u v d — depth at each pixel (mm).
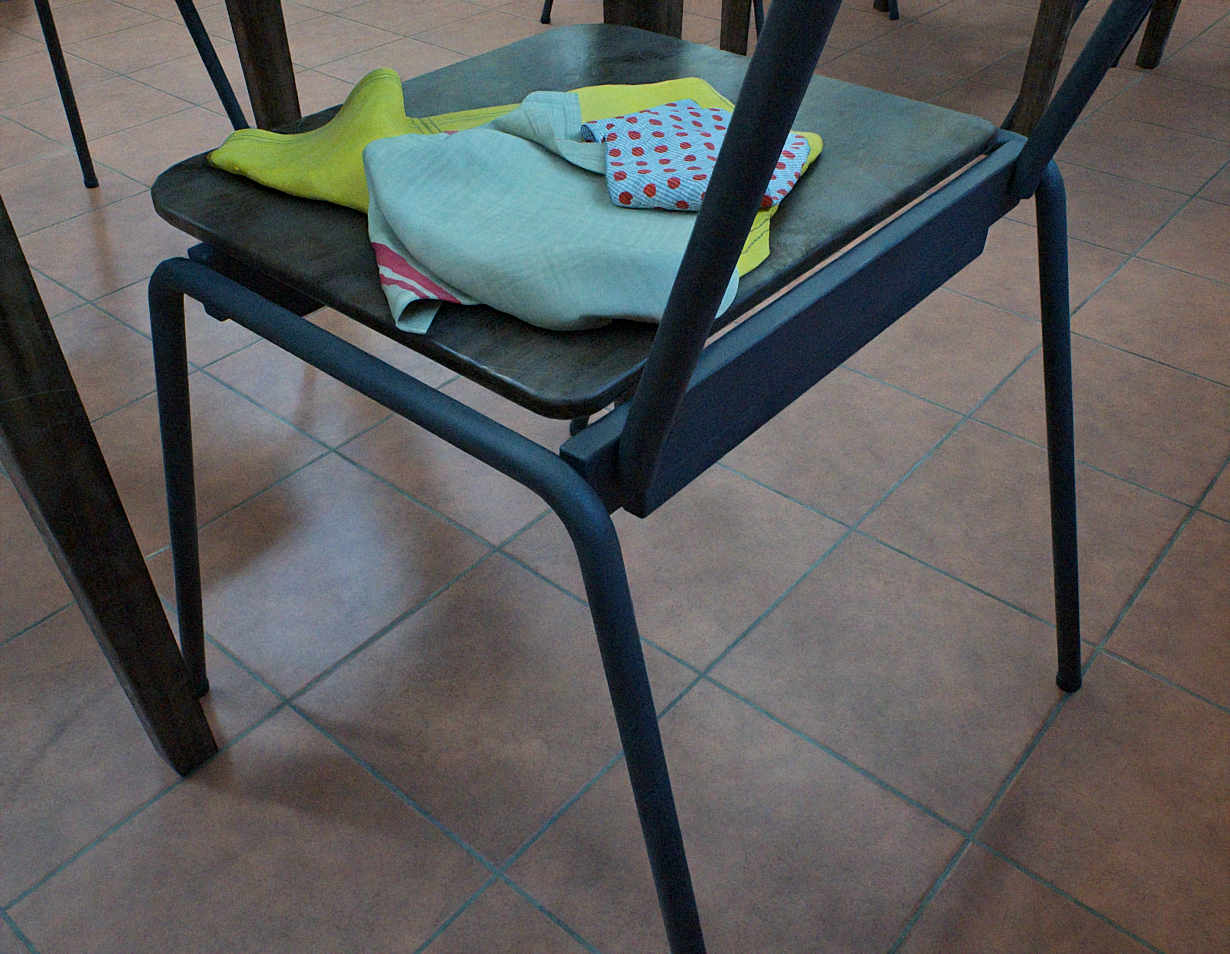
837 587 997
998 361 1282
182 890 770
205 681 897
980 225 641
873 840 798
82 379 1262
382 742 867
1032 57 1611
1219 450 1150
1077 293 1402
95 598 694
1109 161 1716
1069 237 1520
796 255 522
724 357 476
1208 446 1156
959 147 619
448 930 746
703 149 556
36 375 594
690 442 481
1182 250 1490
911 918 751
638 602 984
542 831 805
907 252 574
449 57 2101
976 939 740
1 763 853
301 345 494
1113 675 916
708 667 925
